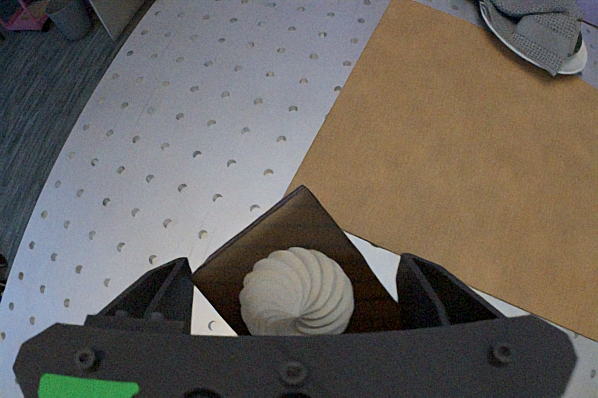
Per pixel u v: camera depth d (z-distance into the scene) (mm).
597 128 494
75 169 526
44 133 1670
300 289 111
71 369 61
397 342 66
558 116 505
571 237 440
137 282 121
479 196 470
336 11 598
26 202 1545
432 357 63
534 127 500
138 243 481
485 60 545
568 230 444
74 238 489
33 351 63
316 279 116
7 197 1563
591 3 534
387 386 59
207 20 609
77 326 69
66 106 1714
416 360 63
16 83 1826
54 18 1669
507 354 60
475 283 433
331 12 598
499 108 513
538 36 497
